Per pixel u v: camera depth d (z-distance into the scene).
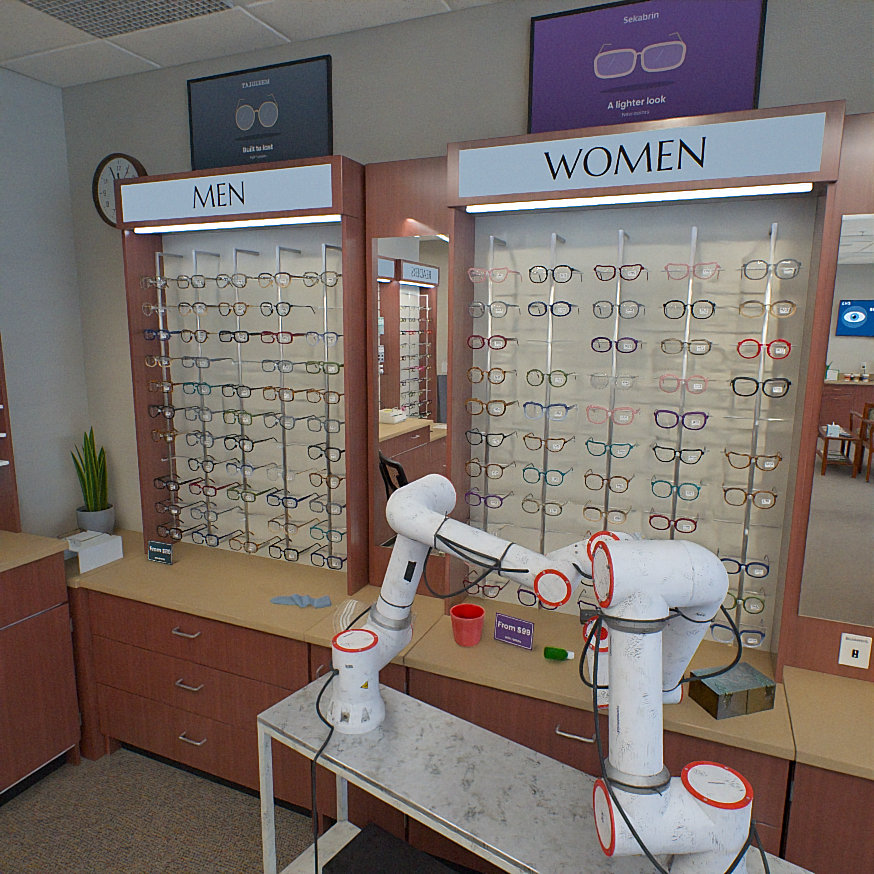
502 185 1.803
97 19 2.052
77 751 2.475
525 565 1.335
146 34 2.181
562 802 1.351
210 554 2.645
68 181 2.781
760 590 1.857
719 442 1.866
